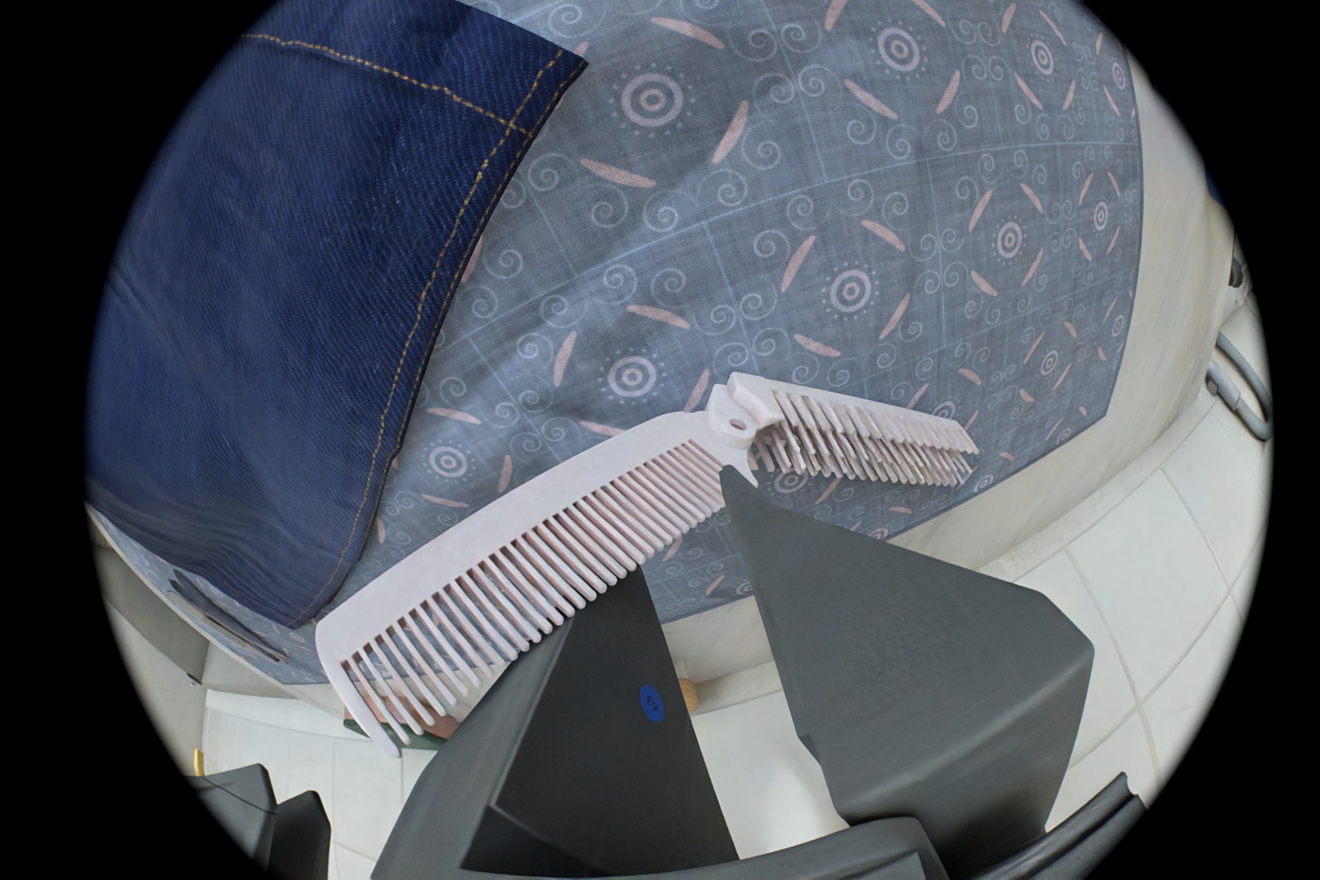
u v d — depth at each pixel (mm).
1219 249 98
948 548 225
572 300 103
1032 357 138
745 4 61
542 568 72
